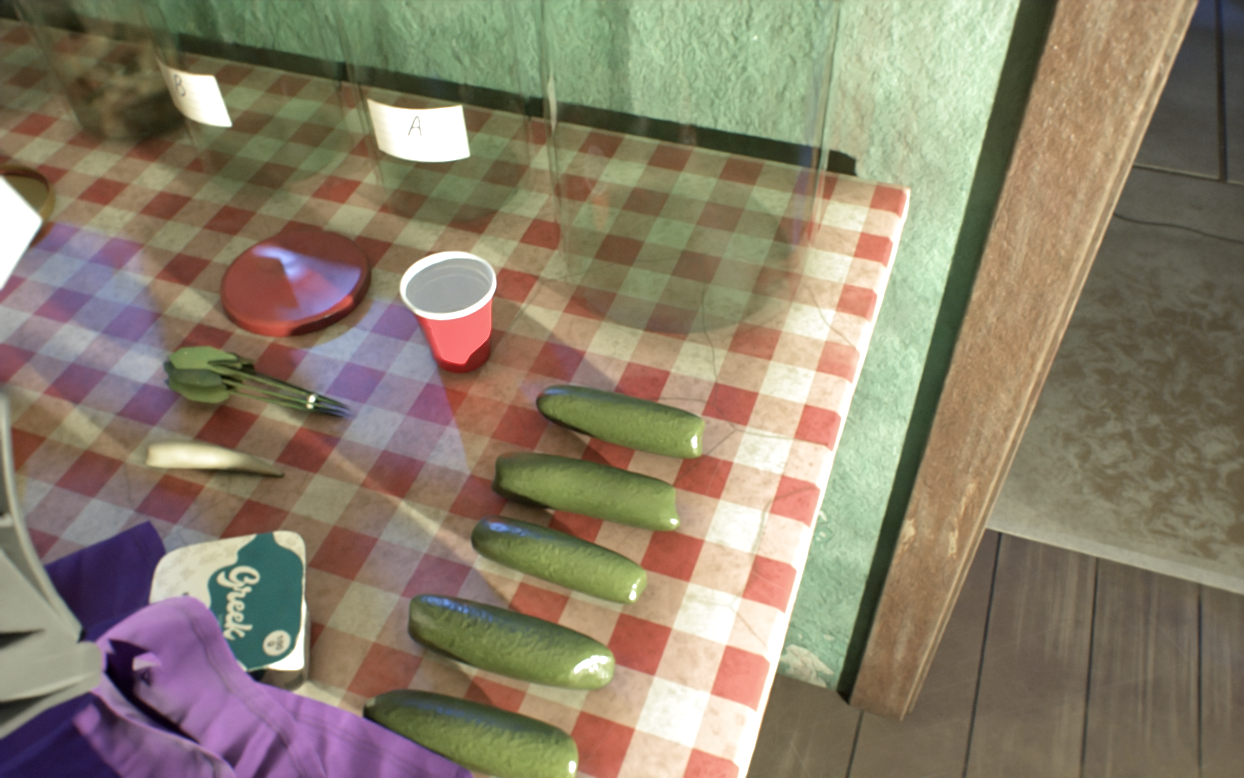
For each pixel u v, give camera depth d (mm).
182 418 559
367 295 620
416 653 463
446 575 489
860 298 606
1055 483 1449
